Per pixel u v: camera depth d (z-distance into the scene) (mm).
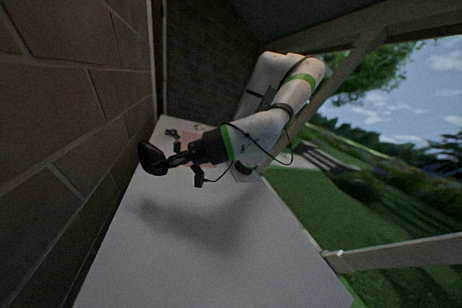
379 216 2585
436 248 698
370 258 923
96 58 343
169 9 1761
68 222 294
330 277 399
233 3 1864
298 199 1972
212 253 335
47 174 235
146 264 271
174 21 1857
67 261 298
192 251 323
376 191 2838
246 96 539
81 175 322
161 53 1457
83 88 307
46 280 249
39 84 211
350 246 1522
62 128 259
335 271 1101
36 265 229
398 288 1245
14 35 176
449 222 2648
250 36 2255
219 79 2638
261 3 1592
